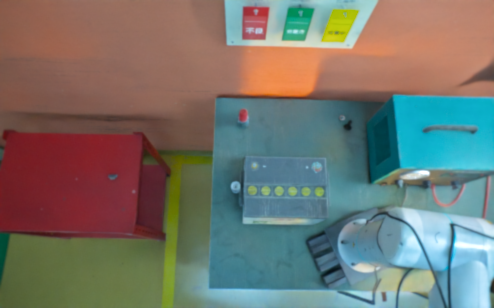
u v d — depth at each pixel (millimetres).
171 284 1839
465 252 668
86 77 1149
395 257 694
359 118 1241
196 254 1883
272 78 1140
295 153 1203
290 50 983
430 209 1161
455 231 677
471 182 1187
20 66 1086
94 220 1328
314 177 976
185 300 1822
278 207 953
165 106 1367
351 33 884
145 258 1873
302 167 983
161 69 1094
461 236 673
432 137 976
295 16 794
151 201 1832
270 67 1074
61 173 1373
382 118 1084
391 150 1012
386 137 1050
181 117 1473
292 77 1131
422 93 1221
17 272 1842
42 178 1367
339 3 780
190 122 1527
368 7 791
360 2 776
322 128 1228
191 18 856
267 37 907
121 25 885
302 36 864
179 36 927
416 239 670
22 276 1837
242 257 1110
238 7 799
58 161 1386
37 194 1350
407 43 939
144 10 829
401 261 689
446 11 815
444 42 932
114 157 1394
